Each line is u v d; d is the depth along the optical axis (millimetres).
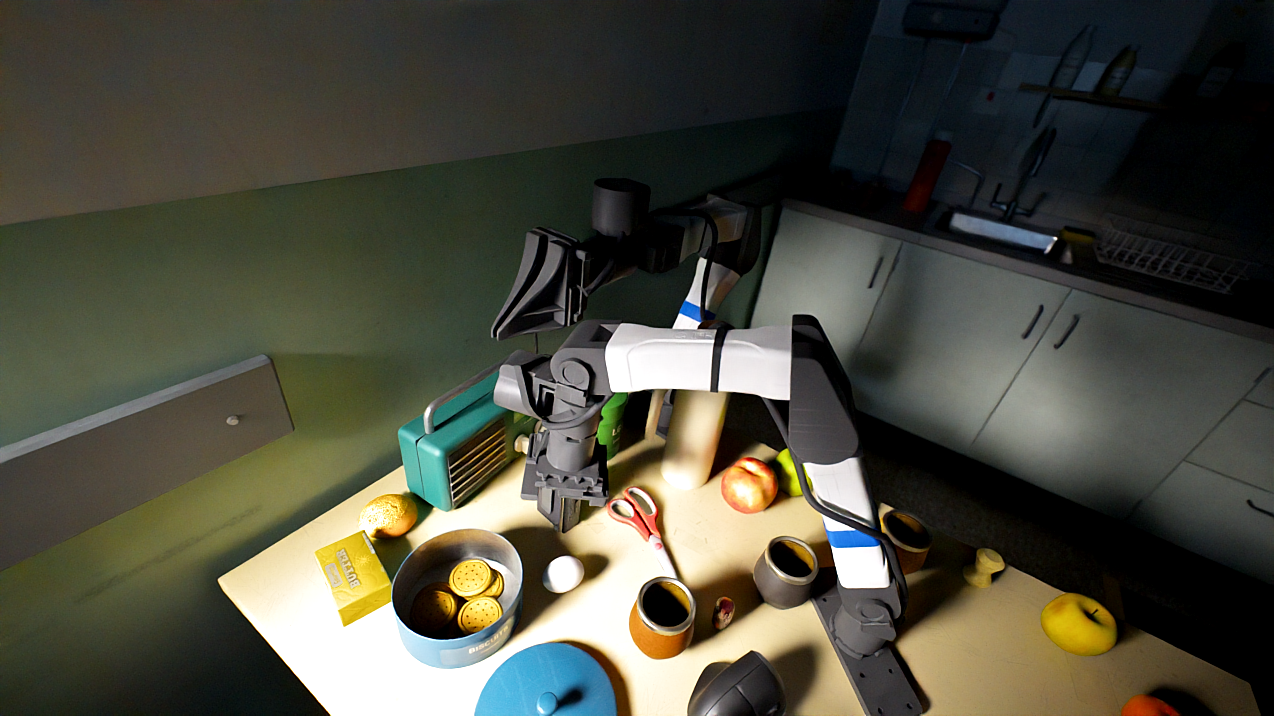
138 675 655
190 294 539
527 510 804
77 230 452
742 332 512
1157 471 1697
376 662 598
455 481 750
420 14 620
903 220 1907
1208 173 1785
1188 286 1657
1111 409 1699
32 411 474
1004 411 1881
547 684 586
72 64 413
